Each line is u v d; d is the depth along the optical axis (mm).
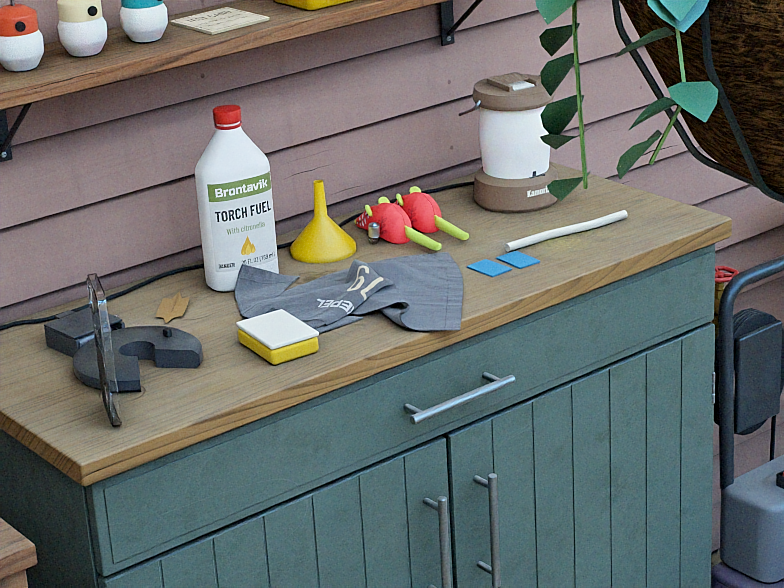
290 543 2130
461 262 2366
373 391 2147
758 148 850
